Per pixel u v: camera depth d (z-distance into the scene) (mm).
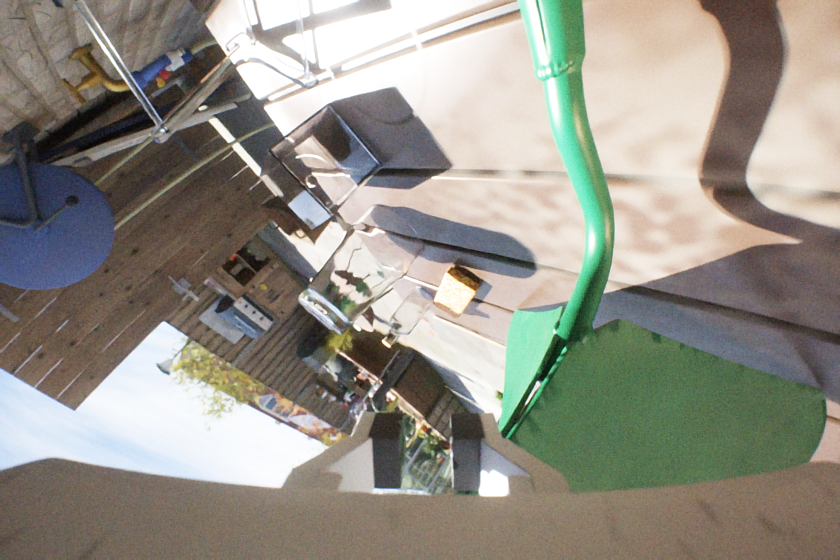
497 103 189
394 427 96
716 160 137
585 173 128
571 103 108
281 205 2014
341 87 261
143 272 1990
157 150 1965
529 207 237
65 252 882
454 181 267
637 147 157
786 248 141
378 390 3731
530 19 100
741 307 182
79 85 621
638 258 209
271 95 342
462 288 377
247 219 2372
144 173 1936
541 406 128
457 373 3547
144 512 51
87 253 923
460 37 171
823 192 118
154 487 57
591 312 147
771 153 119
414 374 4032
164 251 2055
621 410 148
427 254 401
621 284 242
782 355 184
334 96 275
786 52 92
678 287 204
